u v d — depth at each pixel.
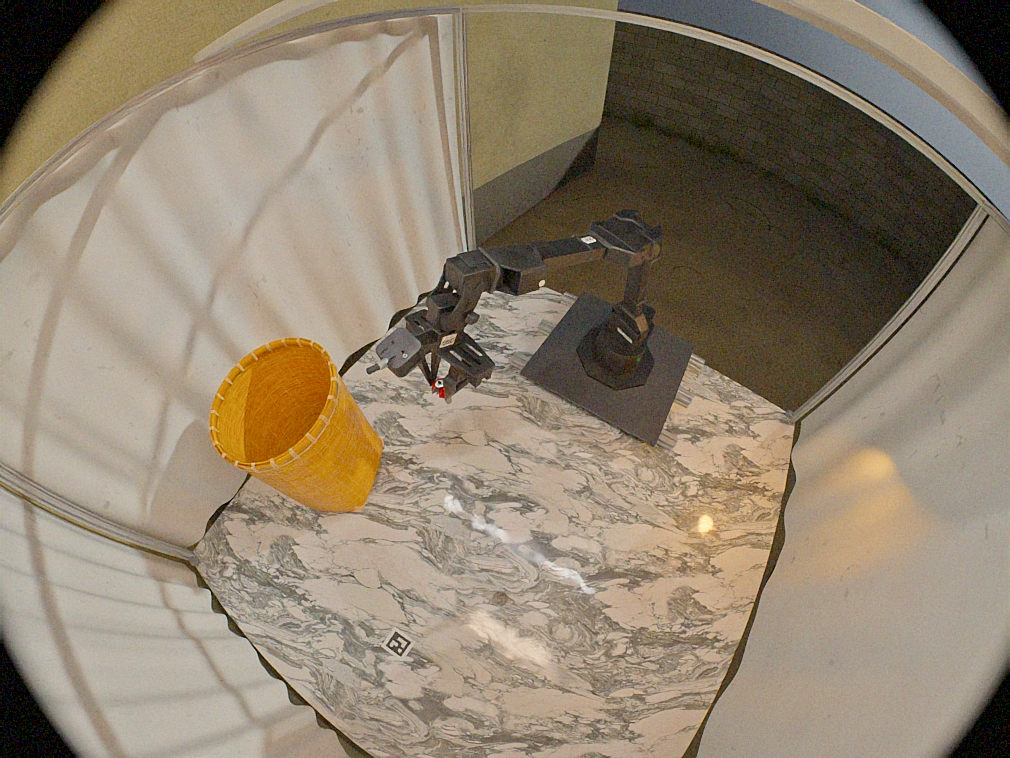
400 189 0.788
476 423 0.864
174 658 0.322
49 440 0.272
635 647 0.594
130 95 0.420
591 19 1.957
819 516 0.602
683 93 4.274
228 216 0.460
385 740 0.475
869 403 0.558
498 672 0.570
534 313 1.066
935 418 0.343
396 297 1.017
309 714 0.469
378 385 0.916
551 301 1.097
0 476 0.160
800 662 0.397
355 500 0.700
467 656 0.586
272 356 0.602
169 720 0.208
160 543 0.531
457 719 0.513
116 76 0.336
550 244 0.485
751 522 0.729
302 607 0.610
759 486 0.778
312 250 0.667
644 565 0.687
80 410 0.319
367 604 0.629
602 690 0.548
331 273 0.744
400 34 0.504
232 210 0.464
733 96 3.837
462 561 0.691
